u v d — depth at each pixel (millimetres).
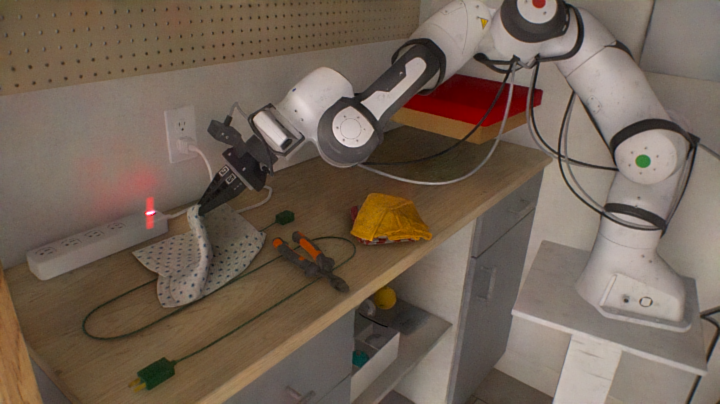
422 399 1618
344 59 1427
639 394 1643
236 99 1170
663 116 853
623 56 897
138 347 712
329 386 918
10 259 879
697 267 1422
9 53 787
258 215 1100
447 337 1472
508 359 1916
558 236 1659
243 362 694
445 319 1456
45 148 872
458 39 901
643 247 956
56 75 828
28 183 866
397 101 831
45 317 761
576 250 1227
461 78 1593
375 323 1316
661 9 1211
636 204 937
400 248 995
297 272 903
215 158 1172
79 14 828
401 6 1522
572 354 1102
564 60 933
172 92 1035
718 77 1180
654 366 1584
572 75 935
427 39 872
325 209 1140
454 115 1311
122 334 735
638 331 952
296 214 1111
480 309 1499
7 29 754
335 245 995
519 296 1043
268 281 874
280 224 1066
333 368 911
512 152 1553
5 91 776
